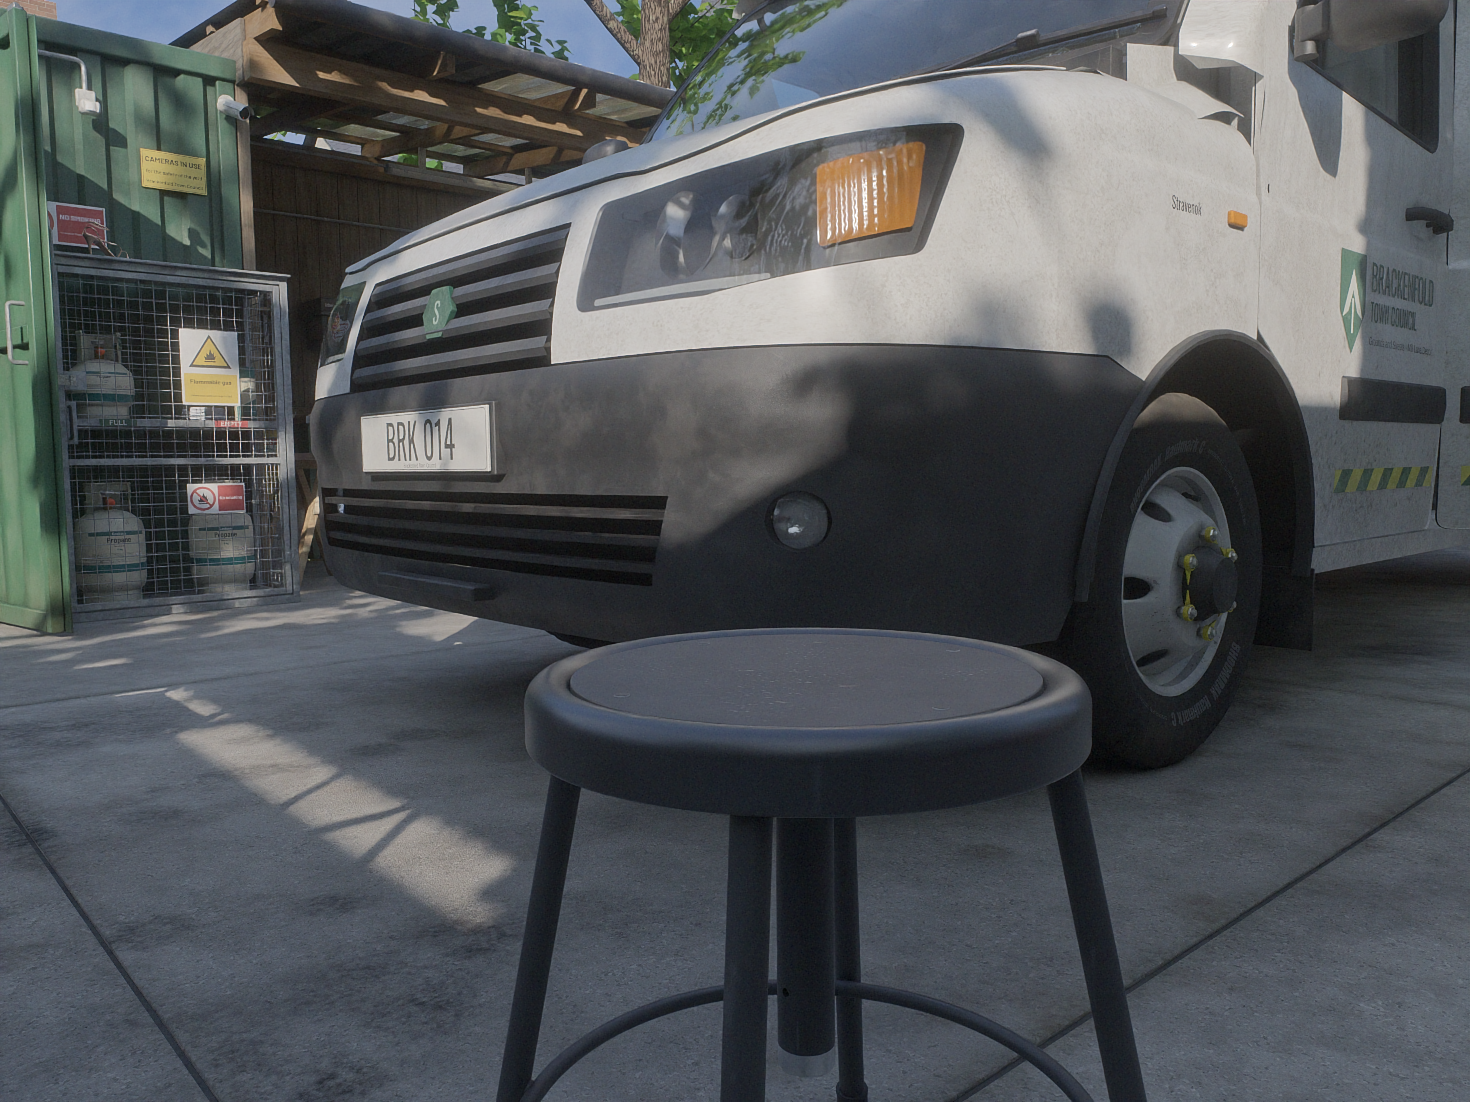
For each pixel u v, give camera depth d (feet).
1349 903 4.636
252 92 21.424
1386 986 3.910
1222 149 6.250
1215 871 5.012
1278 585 7.639
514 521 6.324
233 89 16.116
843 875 2.934
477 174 26.763
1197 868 5.051
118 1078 3.421
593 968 4.126
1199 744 6.825
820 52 11.621
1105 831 5.566
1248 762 6.785
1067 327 5.376
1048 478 5.339
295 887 4.957
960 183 4.957
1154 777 6.492
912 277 4.887
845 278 4.829
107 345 14.617
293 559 15.292
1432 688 8.853
